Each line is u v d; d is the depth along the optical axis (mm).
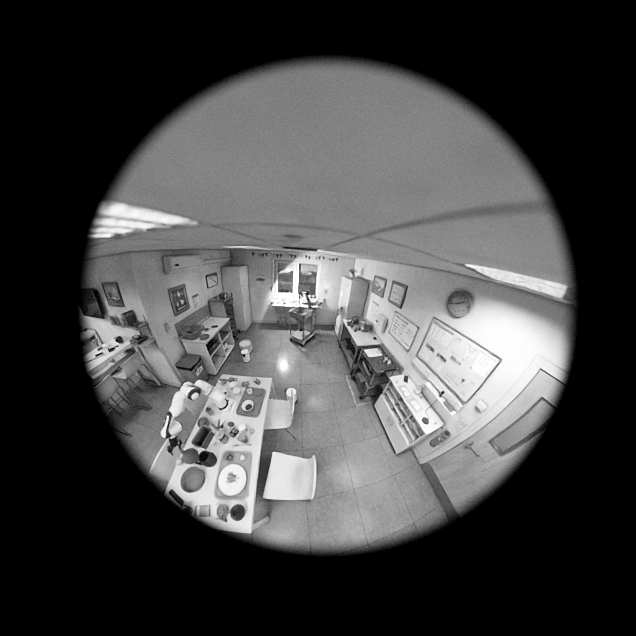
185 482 376
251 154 83
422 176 92
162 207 143
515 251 146
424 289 1617
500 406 552
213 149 65
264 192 171
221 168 94
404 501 698
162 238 455
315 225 403
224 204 200
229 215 275
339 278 4363
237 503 403
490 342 770
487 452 490
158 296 1290
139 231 261
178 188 106
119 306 892
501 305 700
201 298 2367
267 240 950
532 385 380
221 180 118
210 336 2038
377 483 944
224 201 186
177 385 1590
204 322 2406
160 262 1263
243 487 514
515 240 115
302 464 954
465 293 1024
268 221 365
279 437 1441
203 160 74
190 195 135
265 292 4098
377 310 2841
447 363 1177
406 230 293
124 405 811
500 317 704
